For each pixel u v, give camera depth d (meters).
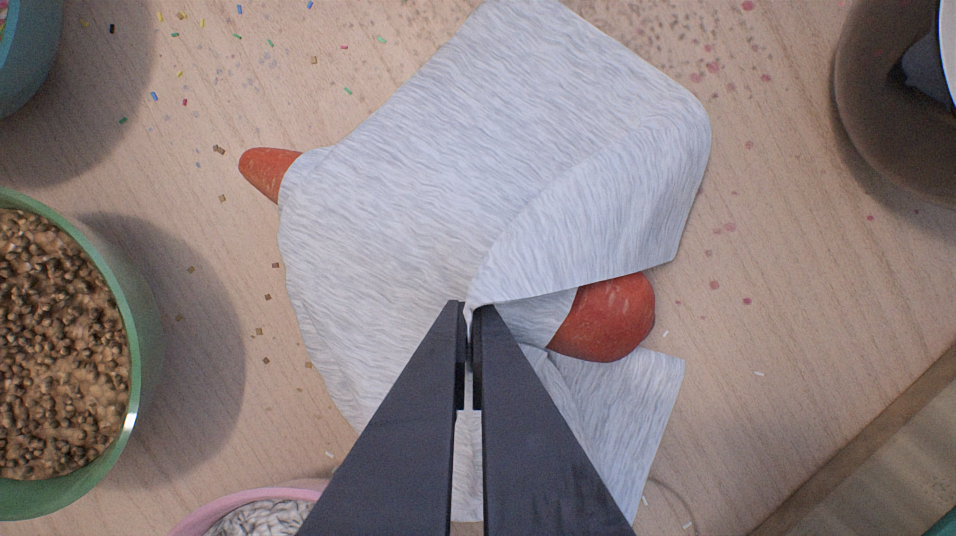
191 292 0.243
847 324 0.221
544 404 0.111
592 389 0.229
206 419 0.249
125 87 0.236
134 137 0.238
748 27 0.213
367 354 0.211
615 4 0.216
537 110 0.213
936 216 0.214
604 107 0.217
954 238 0.215
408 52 0.224
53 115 0.240
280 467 0.248
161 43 0.232
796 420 0.227
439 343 0.134
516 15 0.213
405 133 0.202
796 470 0.229
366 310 0.206
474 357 0.131
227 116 0.233
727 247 0.222
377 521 0.082
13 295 0.205
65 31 0.235
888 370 0.222
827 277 0.220
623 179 0.184
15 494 0.210
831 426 0.226
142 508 0.256
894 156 0.172
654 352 0.226
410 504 0.085
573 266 0.167
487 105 0.211
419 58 0.224
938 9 0.138
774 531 0.222
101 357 0.207
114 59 0.235
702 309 0.226
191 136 0.236
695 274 0.224
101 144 0.239
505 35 0.214
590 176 0.181
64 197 0.243
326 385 0.237
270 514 0.208
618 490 0.231
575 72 0.216
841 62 0.183
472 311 0.148
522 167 0.205
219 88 0.232
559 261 0.164
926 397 0.210
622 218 0.183
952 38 0.201
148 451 0.253
